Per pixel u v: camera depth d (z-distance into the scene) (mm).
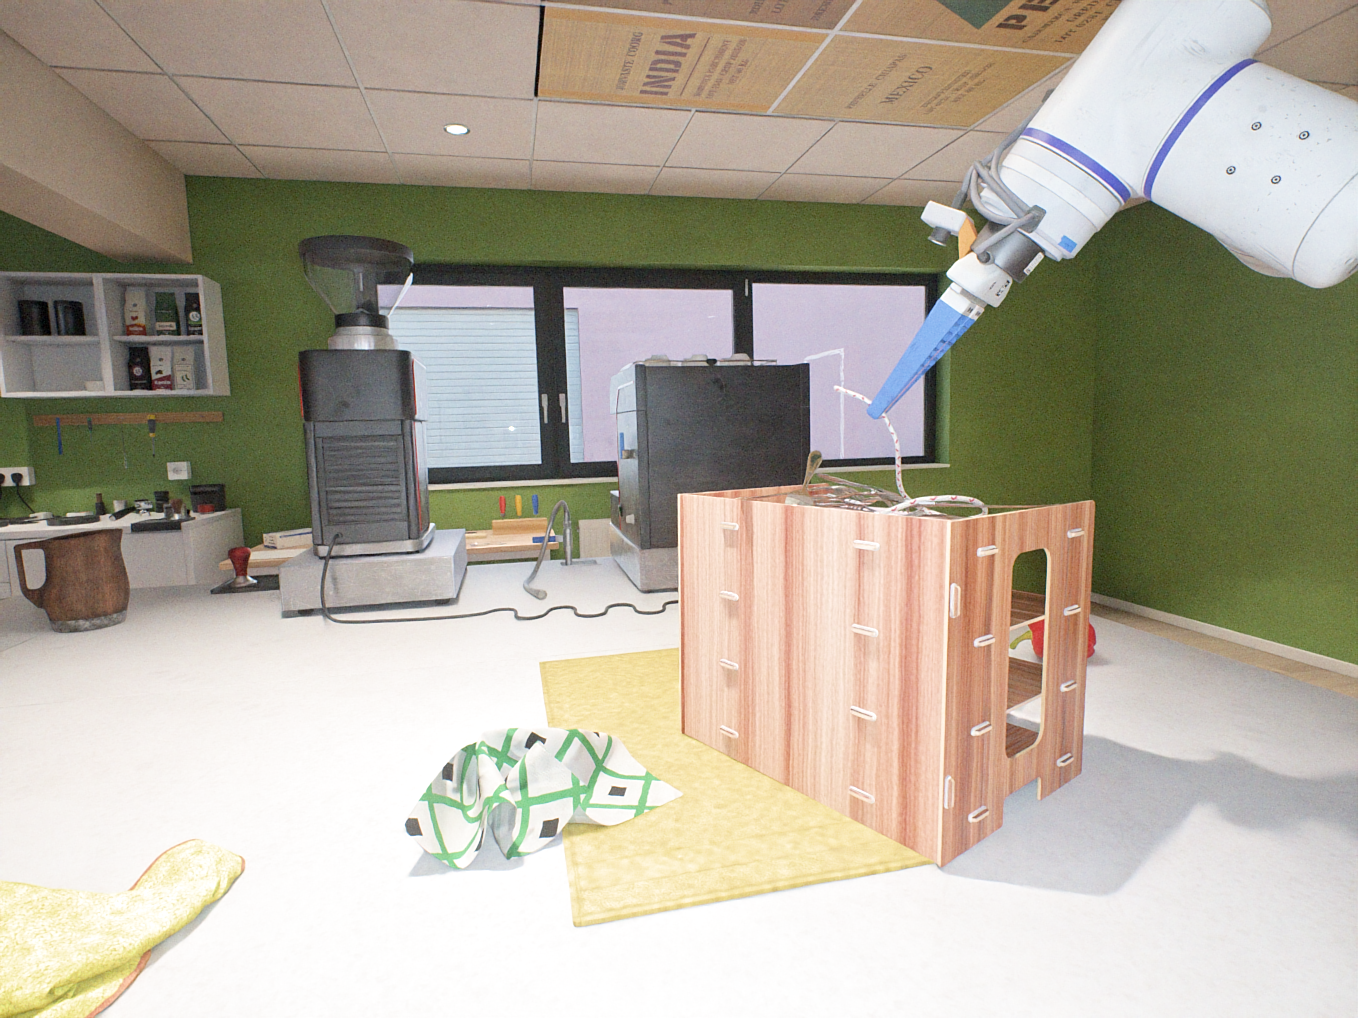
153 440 3474
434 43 2333
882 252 4252
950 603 533
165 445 3531
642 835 608
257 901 543
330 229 3598
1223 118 484
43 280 3255
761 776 704
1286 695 879
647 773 712
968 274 588
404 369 1415
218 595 1610
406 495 1436
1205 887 528
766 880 543
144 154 3054
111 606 1355
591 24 2268
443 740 818
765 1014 426
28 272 3156
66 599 1308
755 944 483
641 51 2439
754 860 569
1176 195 524
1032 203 566
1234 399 3839
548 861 583
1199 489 4060
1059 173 552
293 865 587
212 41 2285
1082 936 482
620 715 864
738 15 2241
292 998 448
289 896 547
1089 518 671
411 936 500
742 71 2597
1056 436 4727
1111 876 544
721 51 2454
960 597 541
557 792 626
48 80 2419
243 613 1438
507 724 857
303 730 856
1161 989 436
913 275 4463
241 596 1593
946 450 4502
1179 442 4167
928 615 550
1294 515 3573
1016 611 651
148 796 708
